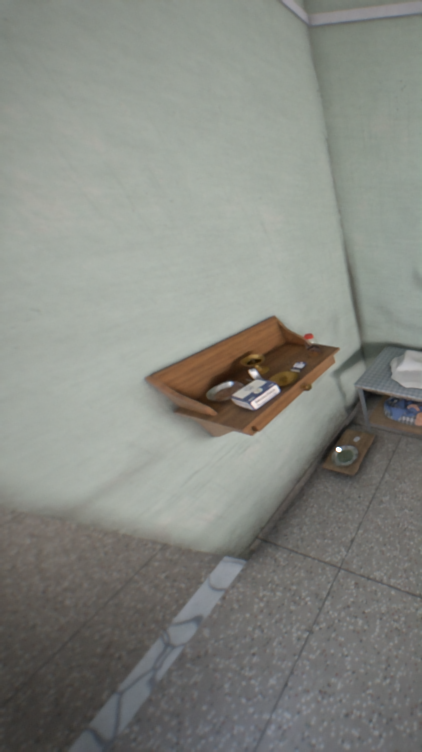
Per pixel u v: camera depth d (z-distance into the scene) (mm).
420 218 1163
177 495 820
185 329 715
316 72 906
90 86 461
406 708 900
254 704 897
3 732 837
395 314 1603
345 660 989
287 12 758
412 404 1762
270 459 1217
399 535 1359
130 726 853
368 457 1758
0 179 403
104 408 594
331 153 1072
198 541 942
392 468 1693
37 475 521
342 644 1024
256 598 1131
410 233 1223
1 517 1372
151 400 681
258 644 1017
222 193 716
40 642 1003
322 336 1368
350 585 1179
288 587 1166
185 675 946
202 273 719
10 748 813
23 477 504
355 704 904
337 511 1452
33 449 507
